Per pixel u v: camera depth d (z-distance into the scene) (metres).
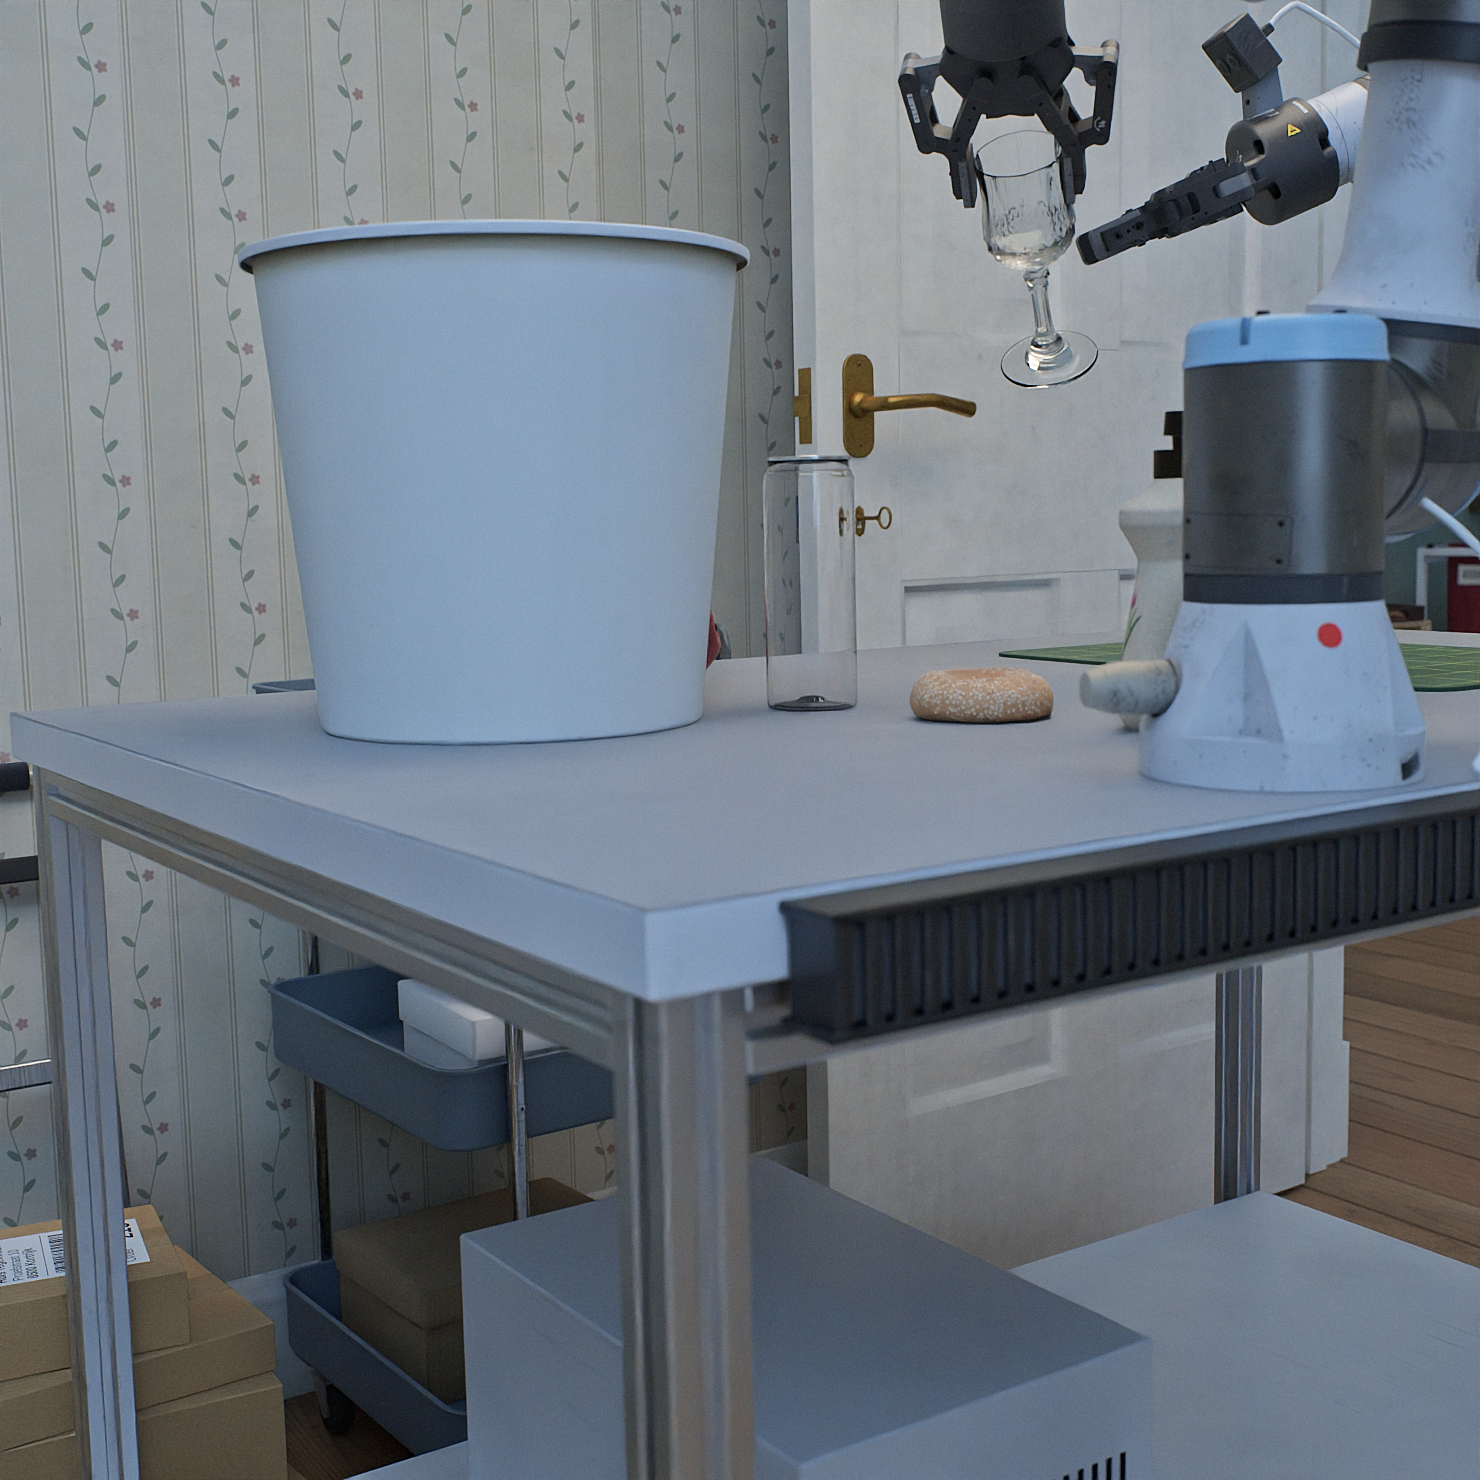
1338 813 0.801
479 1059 1.711
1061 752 0.989
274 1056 2.062
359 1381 1.855
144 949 1.974
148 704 1.344
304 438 1.078
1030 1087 2.324
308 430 1.073
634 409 1.059
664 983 0.627
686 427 1.093
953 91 2.129
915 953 0.651
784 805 0.833
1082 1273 1.805
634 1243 0.668
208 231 1.947
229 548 1.987
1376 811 0.804
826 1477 0.895
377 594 1.066
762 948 0.648
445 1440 1.708
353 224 2.031
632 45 2.198
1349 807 0.814
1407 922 0.793
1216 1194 2.020
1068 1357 0.993
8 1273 1.492
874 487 2.104
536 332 1.025
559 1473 1.093
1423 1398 1.542
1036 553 2.256
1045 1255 2.364
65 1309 1.456
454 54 2.078
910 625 2.166
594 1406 1.050
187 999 2.004
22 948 1.906
